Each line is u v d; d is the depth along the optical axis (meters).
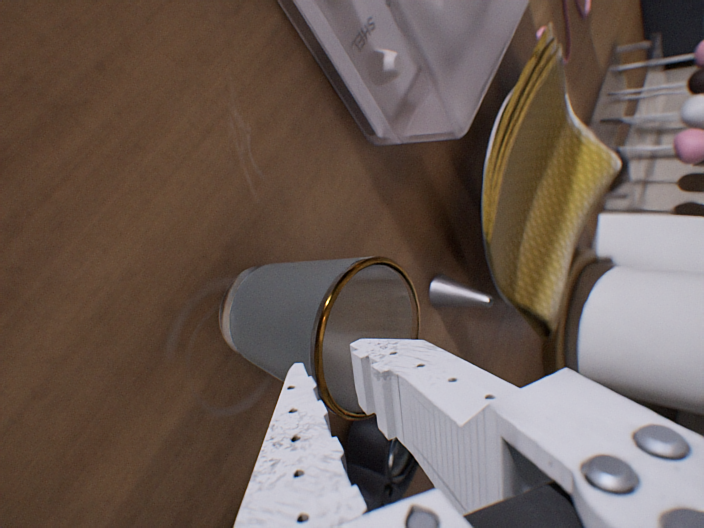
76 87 0.129
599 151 0.350
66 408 0.134
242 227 0.173
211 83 0.158
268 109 0.177
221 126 0.163
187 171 0.155
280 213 0.185
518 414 0.072
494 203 0.259
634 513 0.054
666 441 0.062
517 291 0.309
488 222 0.254
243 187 0.171
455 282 0.267
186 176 0.155
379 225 0.231
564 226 0.338
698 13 0.686
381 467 0.212
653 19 0.717
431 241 0.267
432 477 0.104
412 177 0.248
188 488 0.165
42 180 0.125
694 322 0.361
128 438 0.148
